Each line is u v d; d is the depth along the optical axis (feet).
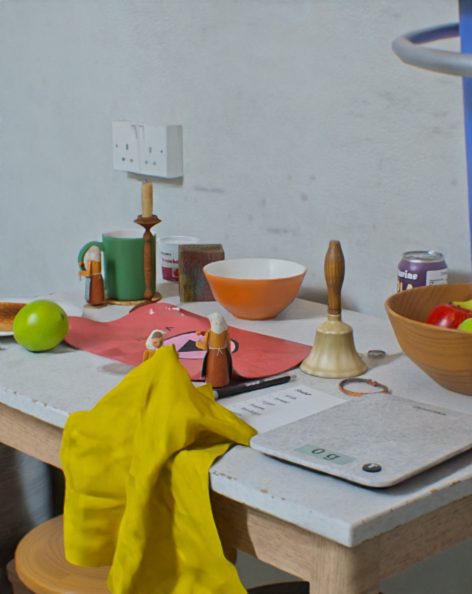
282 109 6.020
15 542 7.418
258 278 5.875
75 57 7.182
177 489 3.921
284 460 3.813
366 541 3.566
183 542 3.976
